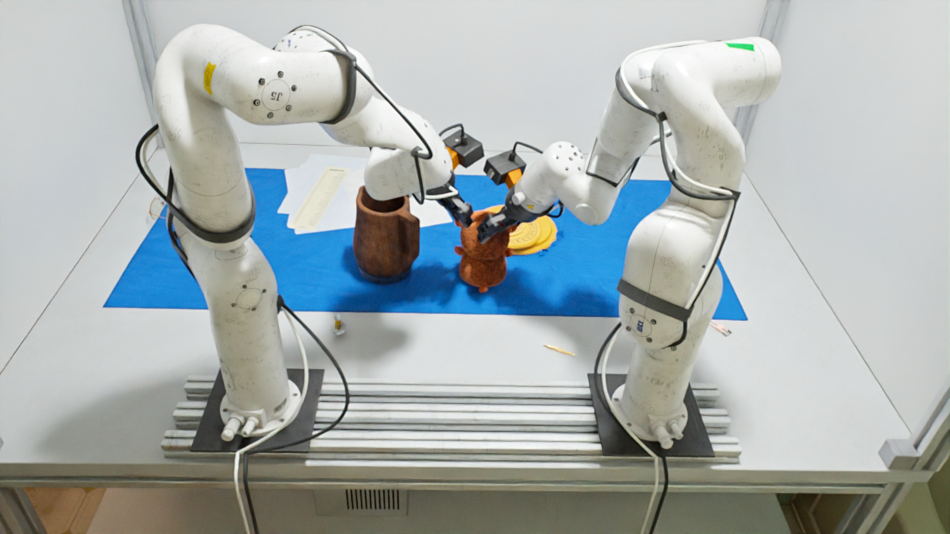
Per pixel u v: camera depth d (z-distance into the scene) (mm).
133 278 1485
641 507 1682
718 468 1176
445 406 1212
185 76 849
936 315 1198
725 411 1234
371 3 1753
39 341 1329
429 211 1739
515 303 1481
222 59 804
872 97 1392
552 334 1413
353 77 867
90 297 1433
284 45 916
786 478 1194
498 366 1336
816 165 1596
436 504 1661
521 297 1498
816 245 1588
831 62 1544
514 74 1871
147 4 1741
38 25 1356
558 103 1923
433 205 1761
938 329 1193
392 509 1615
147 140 927
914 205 1261
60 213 1447
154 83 848
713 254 922
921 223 1241
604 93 1909
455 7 1764
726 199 905
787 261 1650
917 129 1258
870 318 1382
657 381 1109
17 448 1140
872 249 1381
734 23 1806
